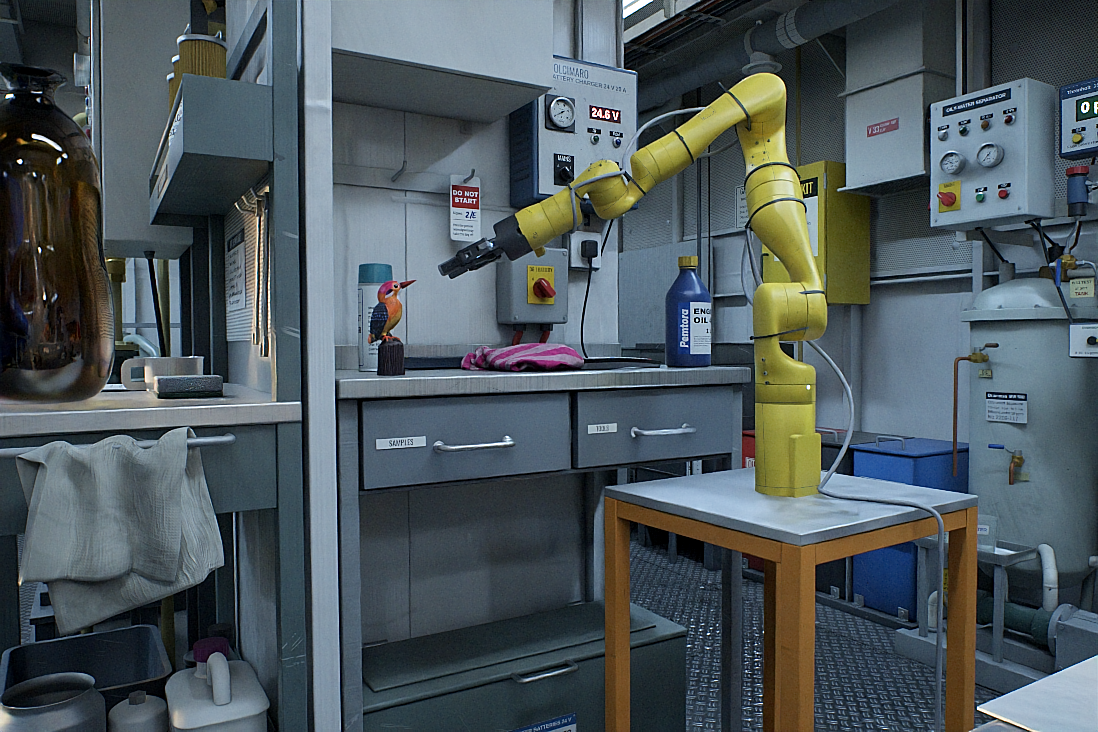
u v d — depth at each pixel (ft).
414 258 5.456
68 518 3.038
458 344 5.597
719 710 6.455
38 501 2.843
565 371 4.555
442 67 4.552
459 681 4.592
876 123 9.232
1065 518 7.122
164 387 3.860
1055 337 7.093
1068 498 7.117
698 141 4.504
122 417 3.256
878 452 8.507
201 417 3.411
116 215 5.504
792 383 3.906
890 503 3.702
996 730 0.443
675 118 13.503
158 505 3.161
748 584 9.851
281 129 3.567
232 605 5.564
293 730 3.649
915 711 6.386
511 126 5.750
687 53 11.857
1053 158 7.030
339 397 3.737
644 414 4.693
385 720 4.338
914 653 7.411
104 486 3.074
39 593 5.569
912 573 8.153
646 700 5.260
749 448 10.154
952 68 8.962
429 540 5.557
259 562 4.845
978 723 6.162
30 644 4.891
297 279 3.618
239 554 5.521
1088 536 7.177
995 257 8.983
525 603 5.961
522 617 5.673
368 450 3.846
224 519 5.526
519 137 5.647
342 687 3.845
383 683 4.522
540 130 5.493
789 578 3.204
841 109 10.675
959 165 7.239
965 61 7.526
